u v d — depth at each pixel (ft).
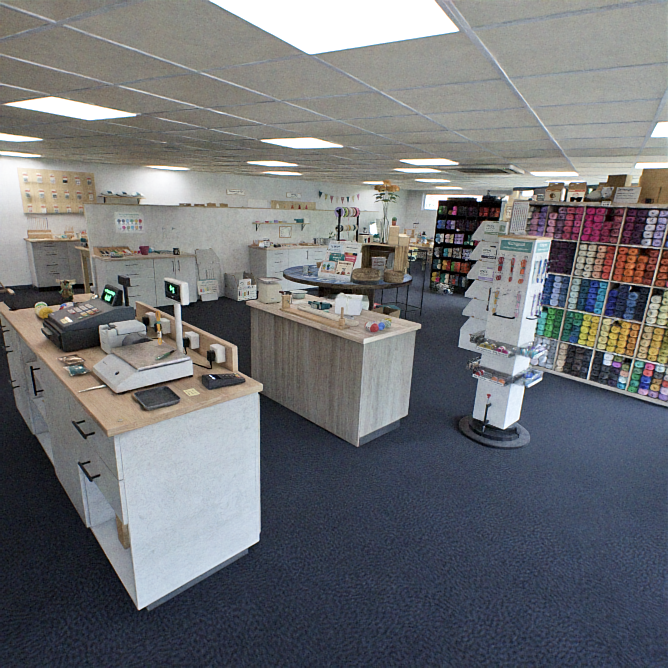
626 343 14.244
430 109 8.590
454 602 6.522
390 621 6.181
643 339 13.818
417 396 13.575
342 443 10.727
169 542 5.979
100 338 7.453
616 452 10.849
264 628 6.002
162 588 6.081
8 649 5.585
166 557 6.004
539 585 6.883
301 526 7.921
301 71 6.460
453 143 12.921
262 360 12.808
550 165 17.766
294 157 18.728
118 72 6.926
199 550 6.373
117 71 6.872
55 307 10.170
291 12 4.392
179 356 6.381
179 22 4.841
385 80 6.738
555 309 15.612
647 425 12.325
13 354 9.949
